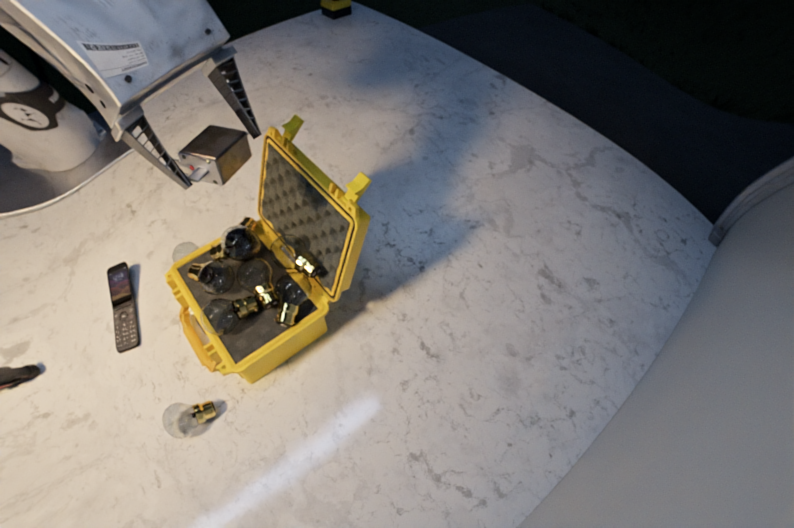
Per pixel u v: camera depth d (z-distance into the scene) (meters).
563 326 0.603
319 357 0.567
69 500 0.442
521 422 0.523
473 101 0.922
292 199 0.528
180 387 0.536
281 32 1.114
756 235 0.455
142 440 0.488
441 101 0.918
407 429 0.516
